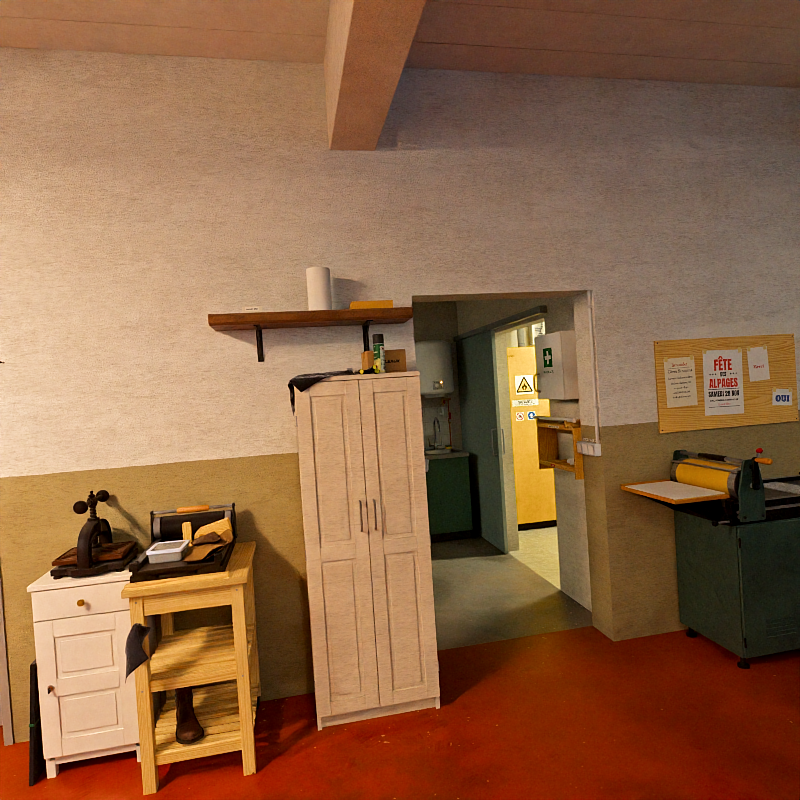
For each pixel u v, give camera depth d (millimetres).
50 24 2557
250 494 2932
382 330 3069
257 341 2930
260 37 2746
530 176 3238
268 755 2498
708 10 2754
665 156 3413
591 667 3074
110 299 2795
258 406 2939
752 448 3543
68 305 2757
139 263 2821
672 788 2143
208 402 2889
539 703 2764
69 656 2435
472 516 6080
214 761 2481
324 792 2243
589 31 2866
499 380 5244
